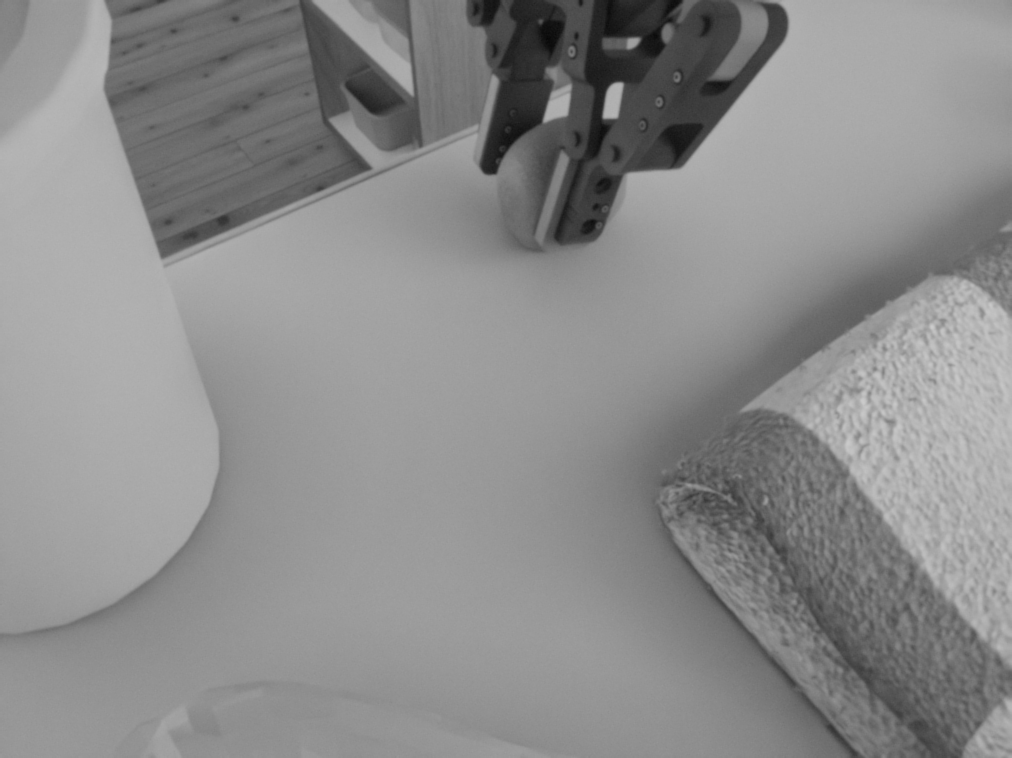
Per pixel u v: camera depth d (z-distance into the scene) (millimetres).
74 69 158
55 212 168
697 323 316
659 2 249
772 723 233
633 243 341
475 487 276
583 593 255
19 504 199
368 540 265
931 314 259
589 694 238
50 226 167
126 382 207
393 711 155
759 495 227
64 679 241
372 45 1611
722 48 222
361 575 259
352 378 302
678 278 330
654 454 283
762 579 250
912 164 368
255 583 257
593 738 231
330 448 285
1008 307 264
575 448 285
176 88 2139
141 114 2078
